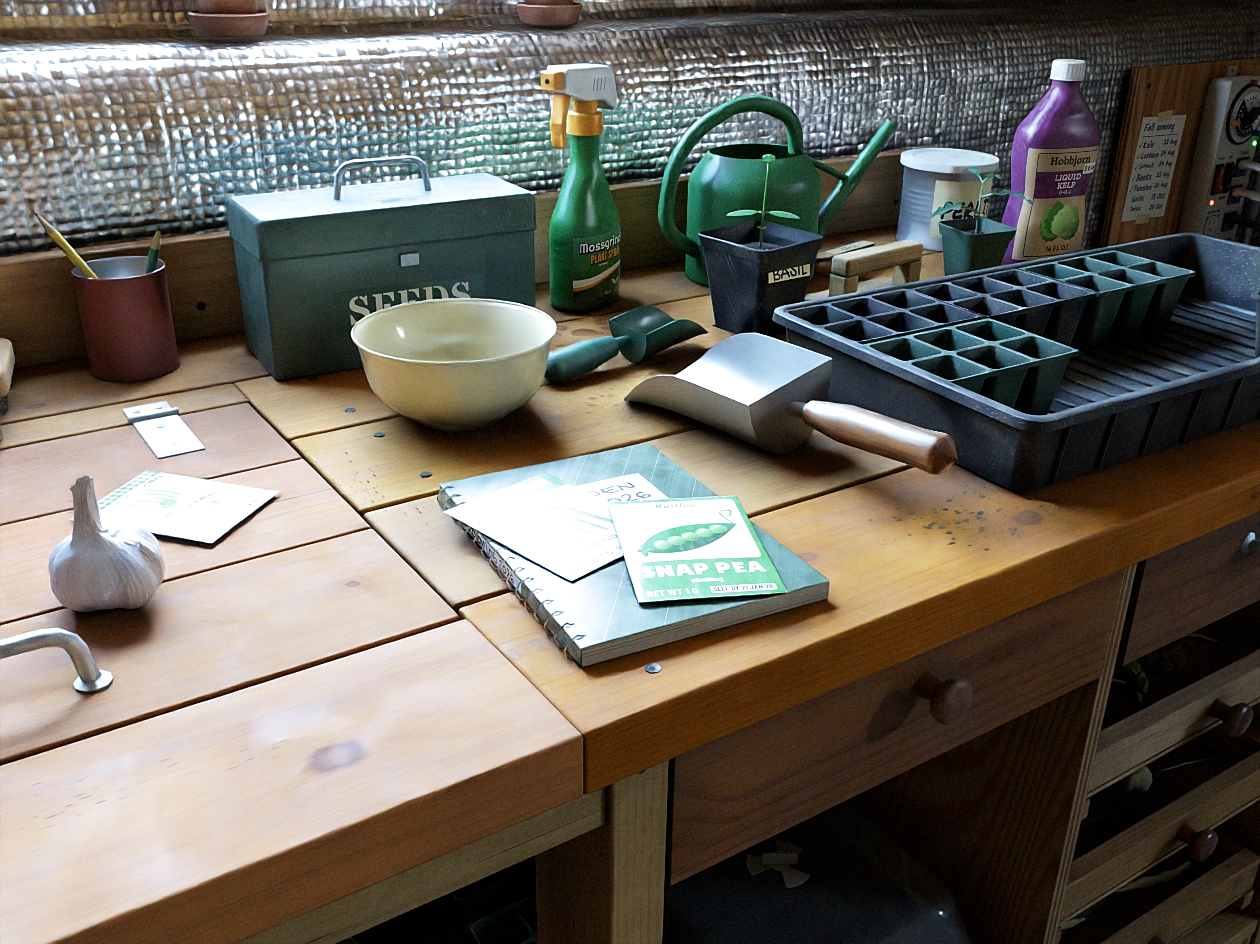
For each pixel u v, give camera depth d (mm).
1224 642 1222
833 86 1412
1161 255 1201
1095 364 1029
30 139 971
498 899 1095
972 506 786
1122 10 1713
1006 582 715
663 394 886
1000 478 806
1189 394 847
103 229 1023
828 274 1288
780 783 720
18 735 554
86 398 932
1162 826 1095
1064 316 1019
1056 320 1018
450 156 1179
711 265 1088
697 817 688
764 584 660
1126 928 1168
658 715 585
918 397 851
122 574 628
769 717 691
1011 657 816
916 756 794
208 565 699
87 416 899
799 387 842
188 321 1050
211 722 566
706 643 633
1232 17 1830
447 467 827
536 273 1230
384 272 979
